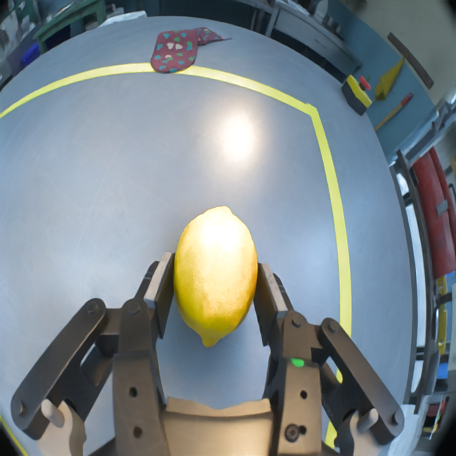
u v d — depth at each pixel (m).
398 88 0.489
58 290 0.084
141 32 0.227
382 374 0.119
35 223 0.089
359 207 0.193
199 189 0.143
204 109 0.175
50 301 0.078
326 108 0.258
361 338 0.132
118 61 0.183
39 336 0.060
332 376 0.051
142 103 0.161
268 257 0.138
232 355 0.108
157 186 0.135
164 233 0.125
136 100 0.161
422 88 0.291
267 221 0.149
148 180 0.135
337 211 0.176
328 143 0.217
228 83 0.202
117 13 0.629
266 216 0.150
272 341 0.066
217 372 0.102
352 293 0.147
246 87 0.208
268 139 0.182
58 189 0.108
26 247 0.078
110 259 0.108
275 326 0.066
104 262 0.106
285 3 0.616
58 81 0.149
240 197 0.150
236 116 0.182
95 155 0.129
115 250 0.111
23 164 0.095
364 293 0.151
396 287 0.174
